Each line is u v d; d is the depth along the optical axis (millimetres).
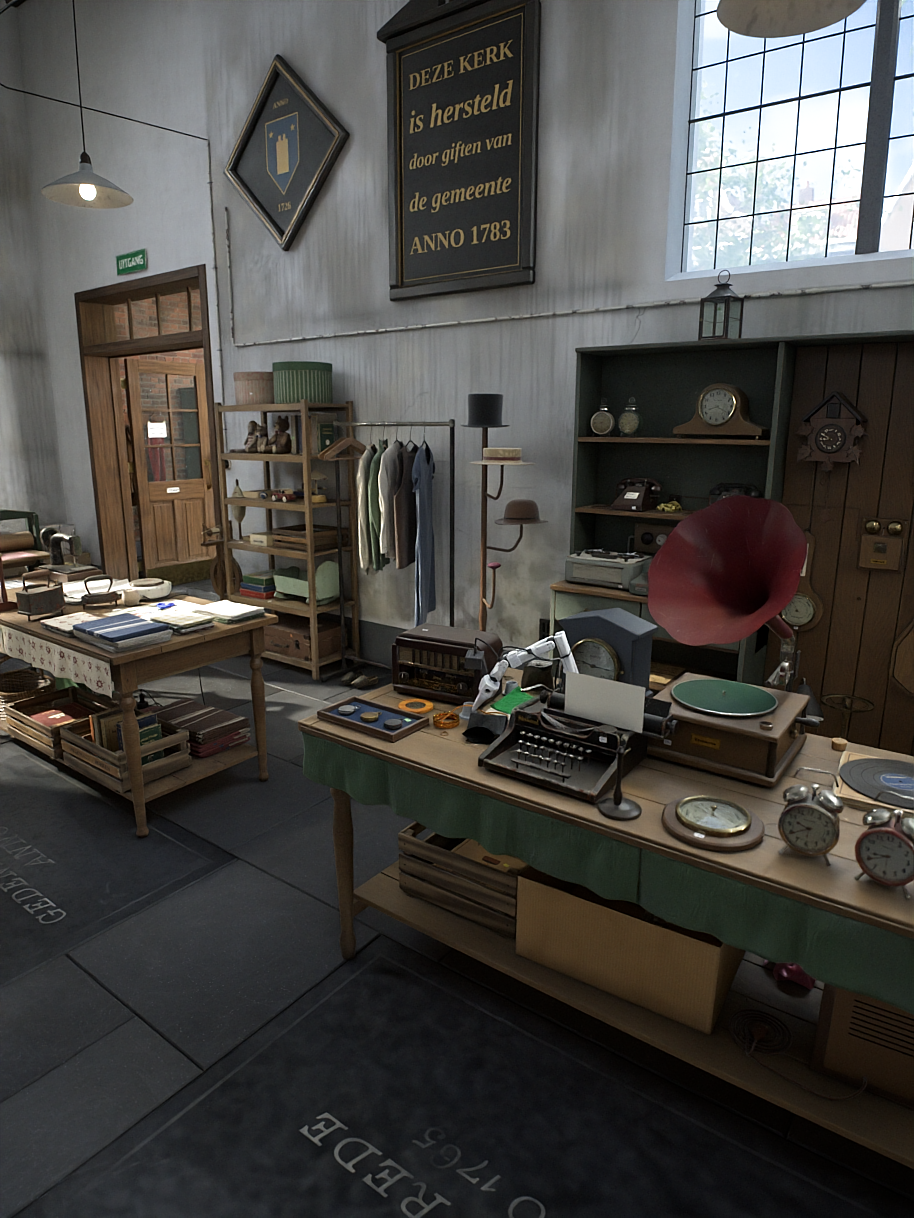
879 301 2885
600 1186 1531
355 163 4265
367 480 4186
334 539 4741
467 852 2318
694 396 3356
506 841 1682
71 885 2560
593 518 3744
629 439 3342
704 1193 1513
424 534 4136
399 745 1894
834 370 2972
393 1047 1894
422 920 2102
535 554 4052
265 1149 1612
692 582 1736
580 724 1779
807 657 3248
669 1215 1469
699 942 1657
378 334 4405
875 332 2680
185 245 5295
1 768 3439
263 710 3256
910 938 1198
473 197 3833
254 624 3086
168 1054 1863
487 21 3596
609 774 1633
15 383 6521
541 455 3915
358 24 4069
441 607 4516
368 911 2442
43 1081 1773
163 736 3212
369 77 4094
